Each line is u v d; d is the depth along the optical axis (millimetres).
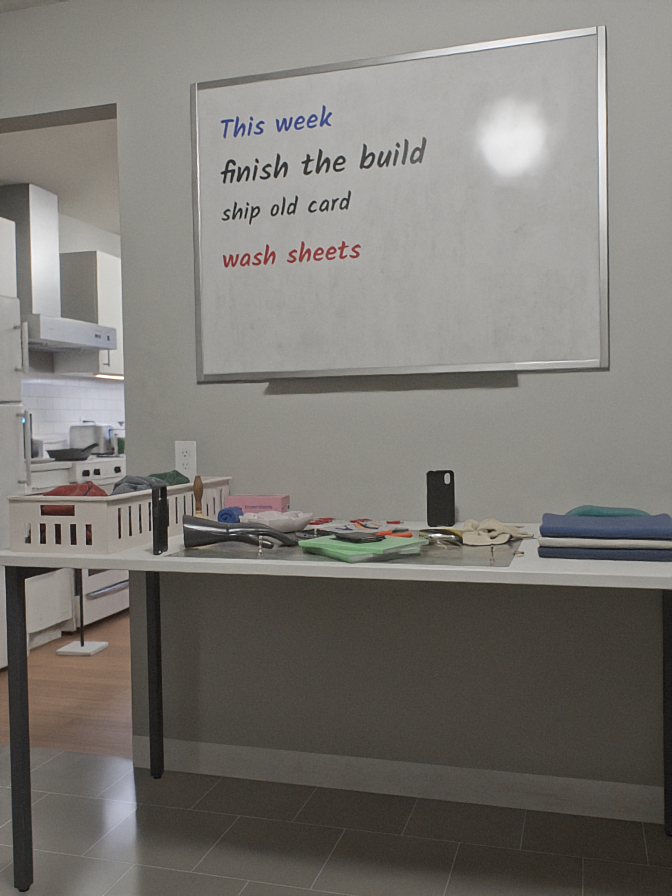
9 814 2386
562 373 2301
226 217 2550
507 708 2370
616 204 2249
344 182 2444
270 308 2520
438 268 2376
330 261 2463
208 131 2558
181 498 2237
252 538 1936
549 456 2317
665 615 2175
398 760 2464
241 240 2539
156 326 2639
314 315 2482
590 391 2282
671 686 2177
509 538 1969
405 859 2102
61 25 2700
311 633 2527
